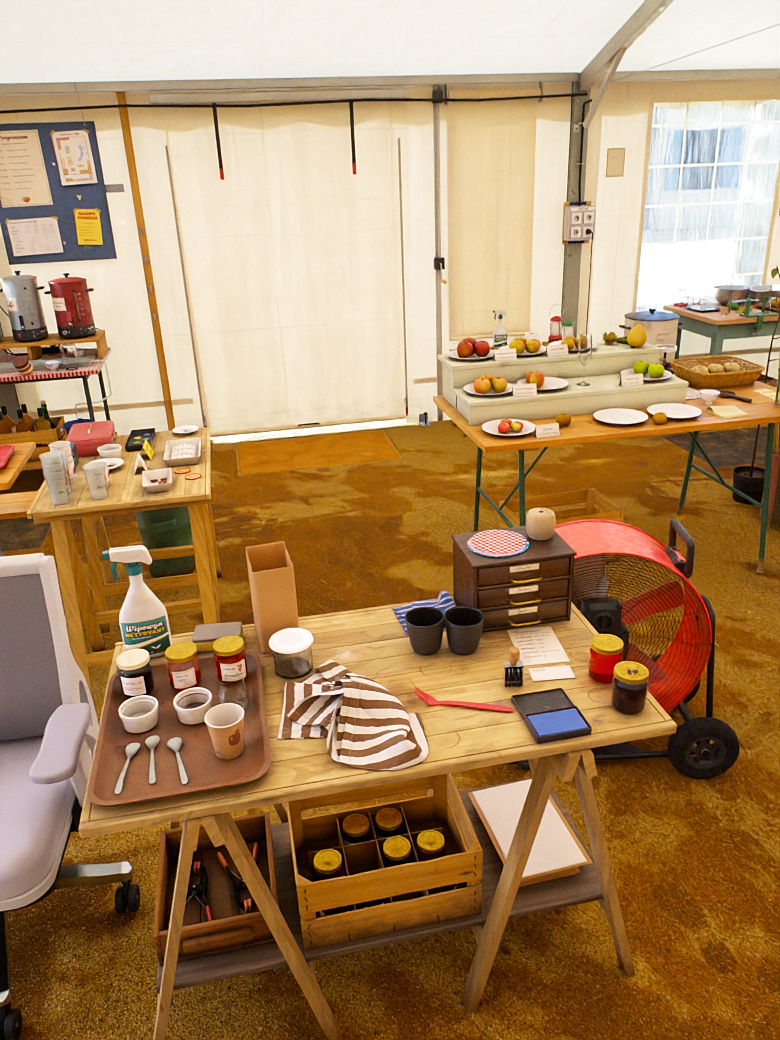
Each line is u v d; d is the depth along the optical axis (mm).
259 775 1406
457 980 1873
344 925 1710
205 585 2909
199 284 5324
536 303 5853
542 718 1534
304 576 3787
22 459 3123
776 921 1986
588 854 1926
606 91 5384
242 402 5690
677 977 1859
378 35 4508
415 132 5235
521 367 3555
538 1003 1814
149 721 1552
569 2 4375
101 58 4471
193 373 5543
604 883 1727
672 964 1890
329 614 1954
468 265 5628
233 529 4325
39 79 4662
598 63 4993
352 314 5607
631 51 5065
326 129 5122
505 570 1795
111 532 4350
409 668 1729
